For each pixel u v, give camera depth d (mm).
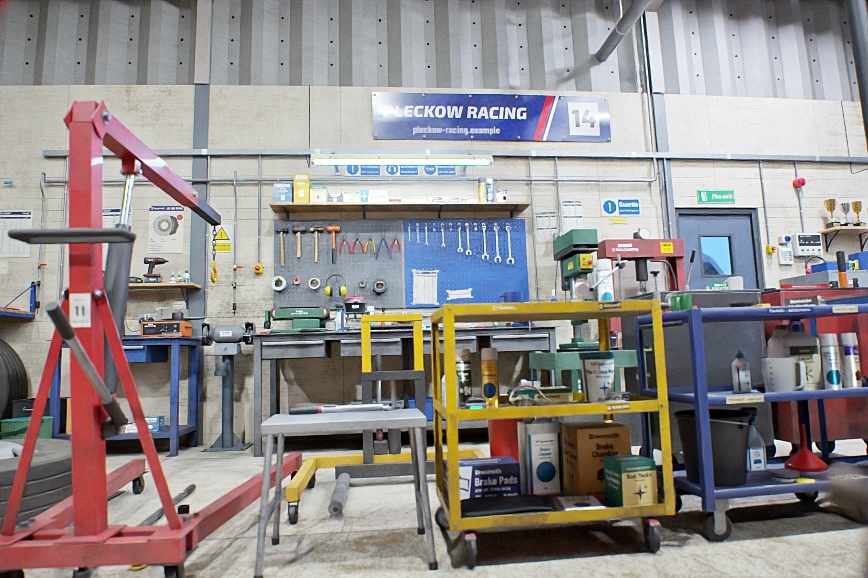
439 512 2196
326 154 4477
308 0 5145
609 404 1889
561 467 2207
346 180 4890
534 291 5001
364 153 4934
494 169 5100
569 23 5493
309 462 2877
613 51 5507
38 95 4746
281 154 4860
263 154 4843
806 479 2020
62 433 4102
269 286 4762
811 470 2225
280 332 4289
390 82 5205
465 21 5336
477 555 1905
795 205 5384
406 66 5168
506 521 1808
